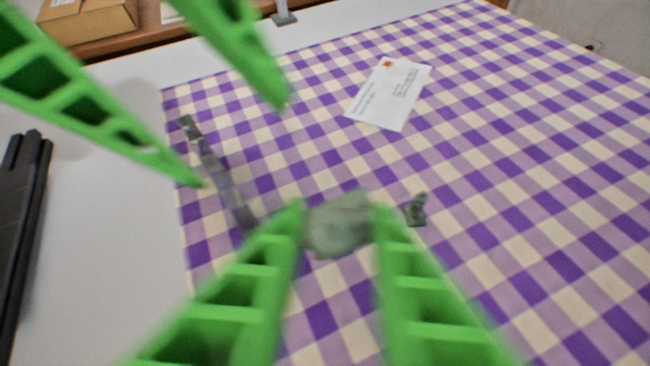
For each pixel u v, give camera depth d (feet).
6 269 1.056
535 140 1.472
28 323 1.080
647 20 4.242
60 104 0.232
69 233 1.310
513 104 1.649
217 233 1.259
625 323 0.957
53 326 1.068
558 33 5.382
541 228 1.179
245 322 0.191
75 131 0.234
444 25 2.259
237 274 0.230
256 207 1.329
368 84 1.836
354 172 1.418
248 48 0.285
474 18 2.298
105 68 2.188
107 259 1.220
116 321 1.065
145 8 3.002
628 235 1.138
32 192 1.404
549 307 1.000
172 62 2.181
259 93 0.338
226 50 0.310
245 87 1.916
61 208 1.400
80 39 2.558
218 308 0.199
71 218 1.360
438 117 1.622
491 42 2.065
